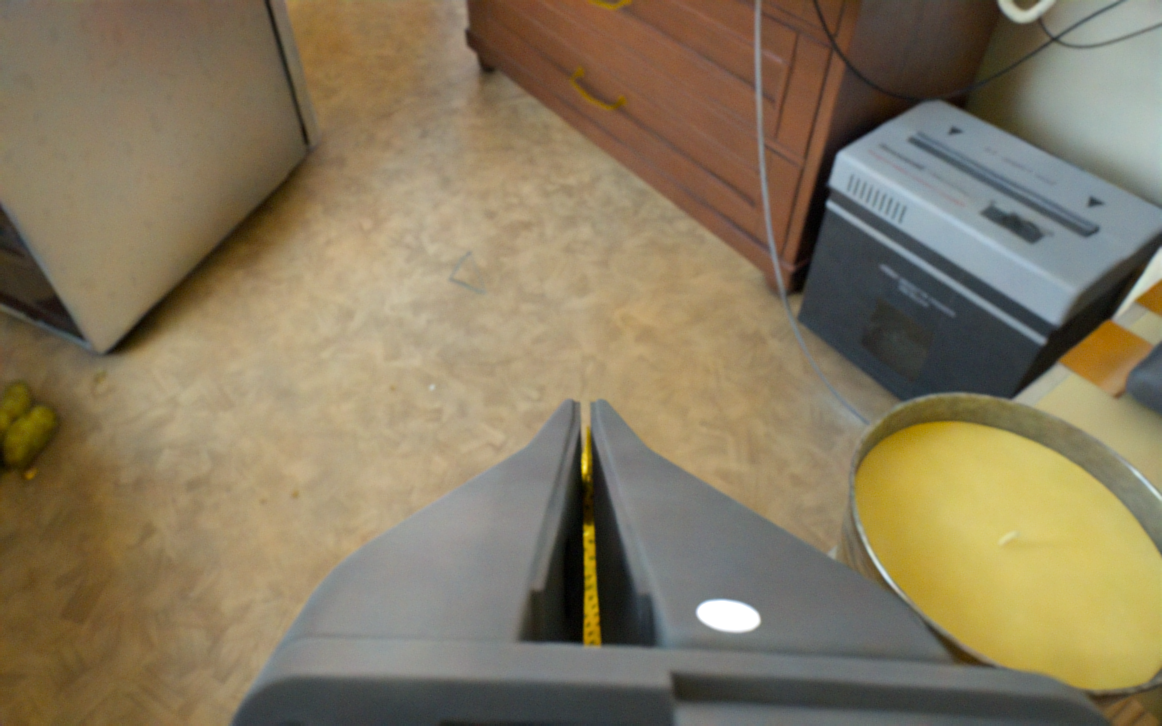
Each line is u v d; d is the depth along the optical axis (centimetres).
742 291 151.1
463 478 128.9
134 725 108.8
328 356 146.8
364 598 7.5
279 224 171.2
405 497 127.3
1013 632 26.4
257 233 169.8
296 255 164.7
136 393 144.2
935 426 31.3
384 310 153.3
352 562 8.2
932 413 31.0
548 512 9.4
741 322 146.3
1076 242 106.2
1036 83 135.2
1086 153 133.9
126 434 138.6
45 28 119.3
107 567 123.3
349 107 197.9
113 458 135.7
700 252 158.3
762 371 139.0
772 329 144.9
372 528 124.3
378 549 8.5
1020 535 28.4
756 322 146.1
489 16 189.8
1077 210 109.9
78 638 116.7
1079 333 117.6
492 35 191.0
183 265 156.4
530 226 166.1
